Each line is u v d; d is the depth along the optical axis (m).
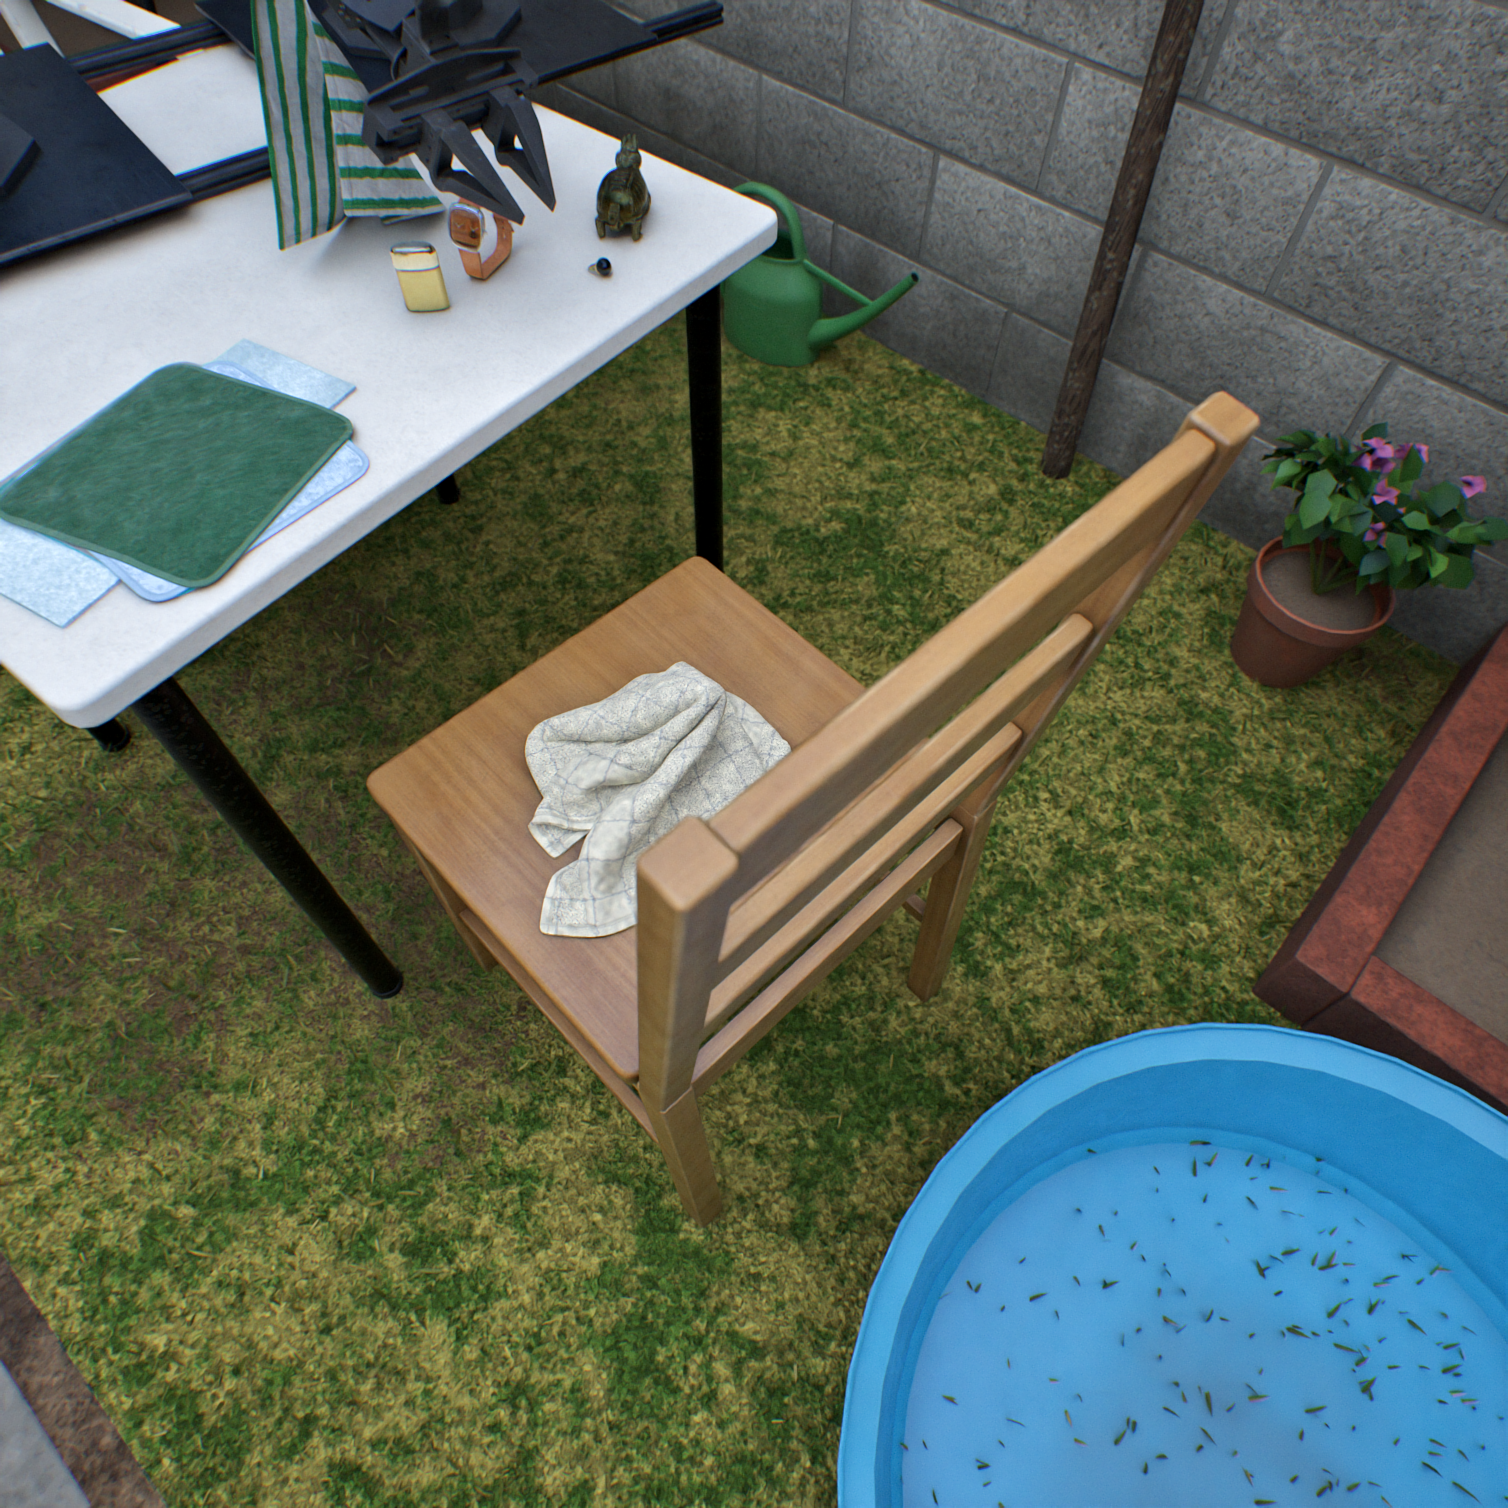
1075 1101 1.089
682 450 1.864
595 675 1.023
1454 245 1.281
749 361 2.008
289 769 1.464
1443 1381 1.093
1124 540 0.524
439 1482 1.030
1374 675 1.618
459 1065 1.256
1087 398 1.713
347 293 0.912
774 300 1.886
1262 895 1.404
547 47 1.119
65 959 1.318
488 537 1.736
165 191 0.947
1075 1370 1.092
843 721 0.431
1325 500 1.326
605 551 1.724
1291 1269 1.149
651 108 2.063
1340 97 1.265
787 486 1.819
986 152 1.632
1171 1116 1.195
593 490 1.803
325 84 0.864
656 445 1.870
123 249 0.941
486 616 1.642
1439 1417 1.076
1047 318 1.749
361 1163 1.192
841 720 0.431
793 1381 1.084
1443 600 1.582
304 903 1.058
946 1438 1.057
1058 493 1.826
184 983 1.304
